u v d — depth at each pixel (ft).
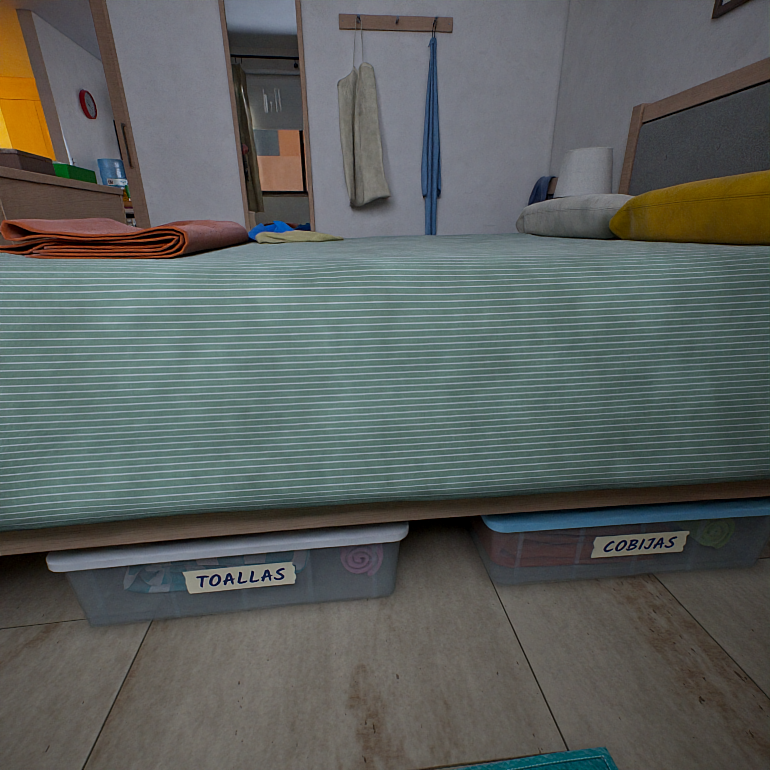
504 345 1.973
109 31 7.528
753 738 1.965
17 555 3.068
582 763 1.836
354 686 2.162
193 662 2.295
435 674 2.213
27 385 1.787
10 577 2.881
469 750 1.906
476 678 2.194
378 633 2.431
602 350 2.022
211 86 7.919
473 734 1.963
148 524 2.119
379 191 8.176
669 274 2.074
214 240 3.549
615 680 2.188
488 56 8.215
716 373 2.091
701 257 2.144
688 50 5.531
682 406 2.087
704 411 2.089
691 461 2.061
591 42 7.458
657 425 2.084
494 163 8.823
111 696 2.148
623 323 2.015
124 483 1.857
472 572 2.842
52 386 1.796
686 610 2.580
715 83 4.967
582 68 7.728
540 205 5.788
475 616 2.529
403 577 2.807
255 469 1.910
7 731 2.025
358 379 1.931
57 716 2.074
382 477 1.931
